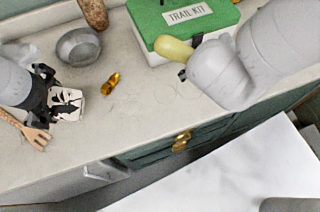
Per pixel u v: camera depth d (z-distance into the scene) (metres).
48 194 0.964
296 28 0.135
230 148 0.591
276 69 0.172
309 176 0.555
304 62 0.154
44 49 0.756
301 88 0.992
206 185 0.552
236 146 0.593
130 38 0.767
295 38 0.139
